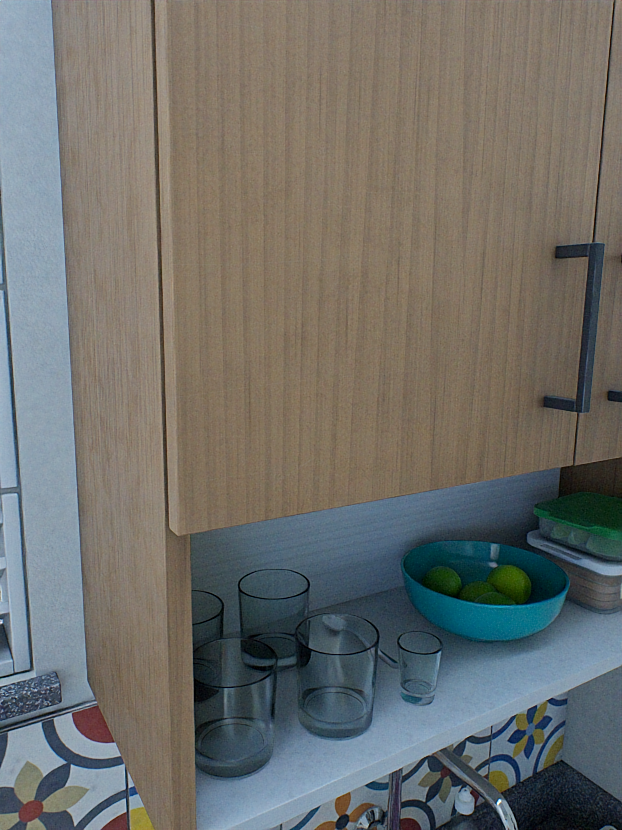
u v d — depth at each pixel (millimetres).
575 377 578
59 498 648
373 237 438
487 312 506
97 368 534
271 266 400
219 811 492
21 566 650
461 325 494
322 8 391
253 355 404
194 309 378
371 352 452
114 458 509
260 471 420
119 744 578
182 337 377
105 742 706
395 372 467
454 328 491
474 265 491
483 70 466
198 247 374
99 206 486
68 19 522
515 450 550
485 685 664
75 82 519
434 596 711
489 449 533
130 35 390
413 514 892
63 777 687
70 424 642
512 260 512
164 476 406
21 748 658
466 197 476
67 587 666
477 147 474
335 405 443
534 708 1127
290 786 519
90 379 559
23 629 661
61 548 657
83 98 501
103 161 466
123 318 454
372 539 860
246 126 377
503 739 1093
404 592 881
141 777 517
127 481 481
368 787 937
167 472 407
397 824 887
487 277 500
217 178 373
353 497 464
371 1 408
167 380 389
